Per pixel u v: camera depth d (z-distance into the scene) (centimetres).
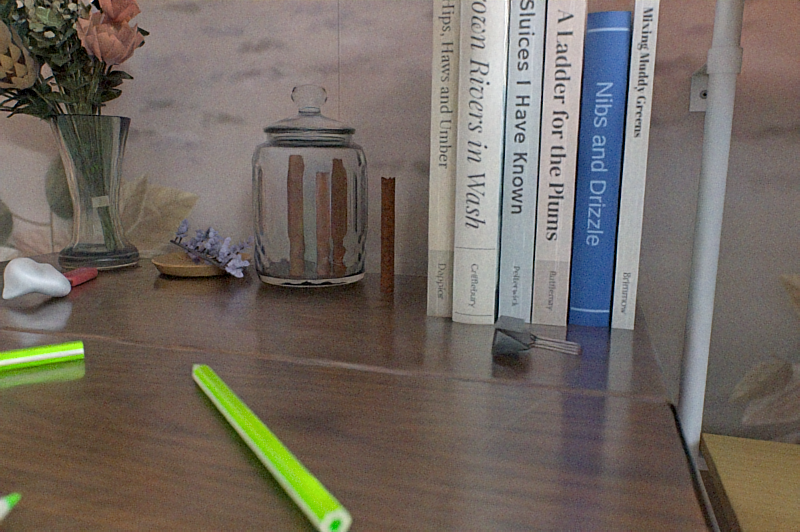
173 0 70.4
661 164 59.5
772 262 58.3
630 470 24.9
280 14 67.3
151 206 75.6
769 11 55.1
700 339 52.3
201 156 72.7
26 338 41.0
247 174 71.4
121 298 52.3
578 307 45.7
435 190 46.3
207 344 40.2
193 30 70.3
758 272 58.7
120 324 44.5
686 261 60.3
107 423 28.5
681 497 23.0
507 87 45.2
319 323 45.4
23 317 46.0
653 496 23.0
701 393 53.2
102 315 46.8
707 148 50.1
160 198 75.1
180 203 74.5
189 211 74.3
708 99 49.8
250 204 72.0
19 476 23.9
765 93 56.2
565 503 22.5
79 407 30.3
